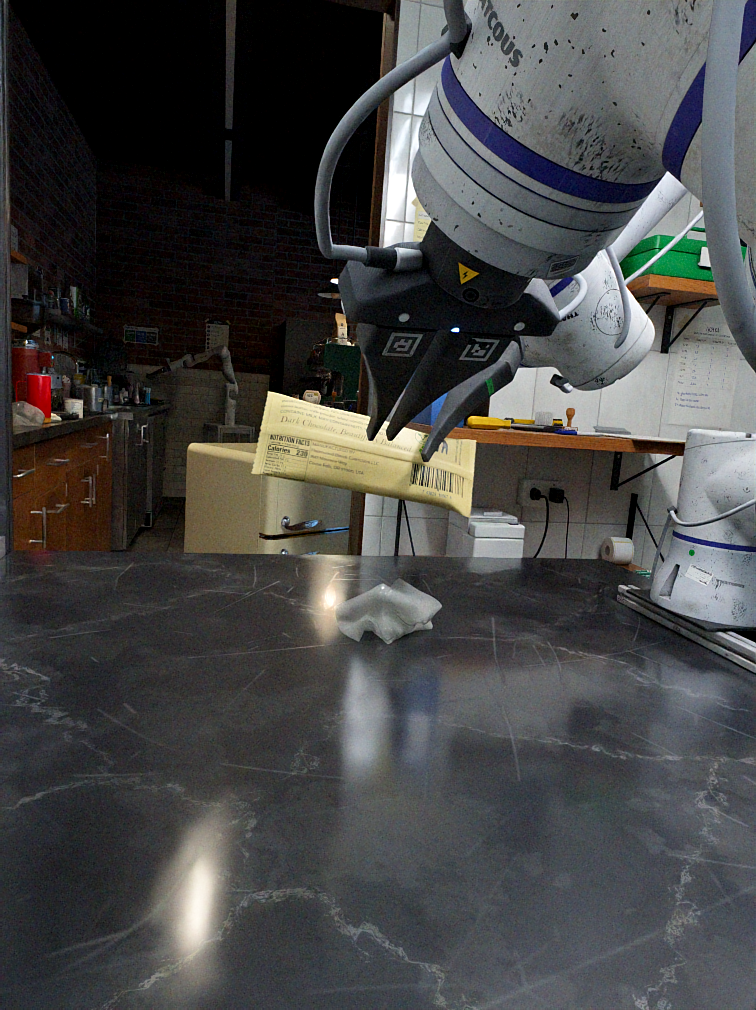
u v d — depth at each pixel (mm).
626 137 229
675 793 601
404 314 333
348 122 253
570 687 819
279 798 551
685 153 209
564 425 1887
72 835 488
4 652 799
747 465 969
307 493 2303
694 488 1041
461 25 227
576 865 495
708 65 144
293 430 462
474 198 262
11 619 908
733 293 150
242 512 2309
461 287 316
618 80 212
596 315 633
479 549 1608
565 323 638
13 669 755
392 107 1646
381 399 409
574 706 766
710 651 986
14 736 615
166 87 4412
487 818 544
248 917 424
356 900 445
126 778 563
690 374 1947
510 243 272
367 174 5823
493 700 766
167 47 3889
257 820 520
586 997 384
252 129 5012
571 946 420
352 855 488
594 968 404
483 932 426
